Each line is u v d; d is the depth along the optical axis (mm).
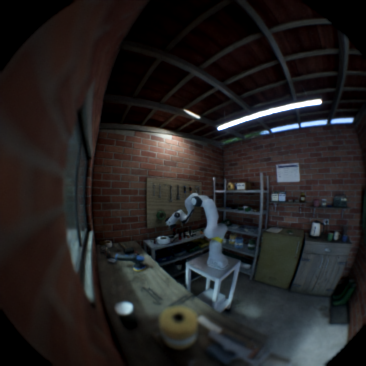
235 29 277
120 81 702
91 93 277
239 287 1496
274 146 1788
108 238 1241
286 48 289
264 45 353
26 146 51
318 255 876
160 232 1693
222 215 2613
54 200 150
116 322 299
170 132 1862
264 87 793
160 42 402
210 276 867
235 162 2436
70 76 83
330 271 659
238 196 2381
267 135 1871
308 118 1227
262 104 1098
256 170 2085
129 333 257
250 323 763
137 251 1138
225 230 1081
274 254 1402
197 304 502
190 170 2052
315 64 278
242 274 1839
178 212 1413
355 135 559
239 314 951
